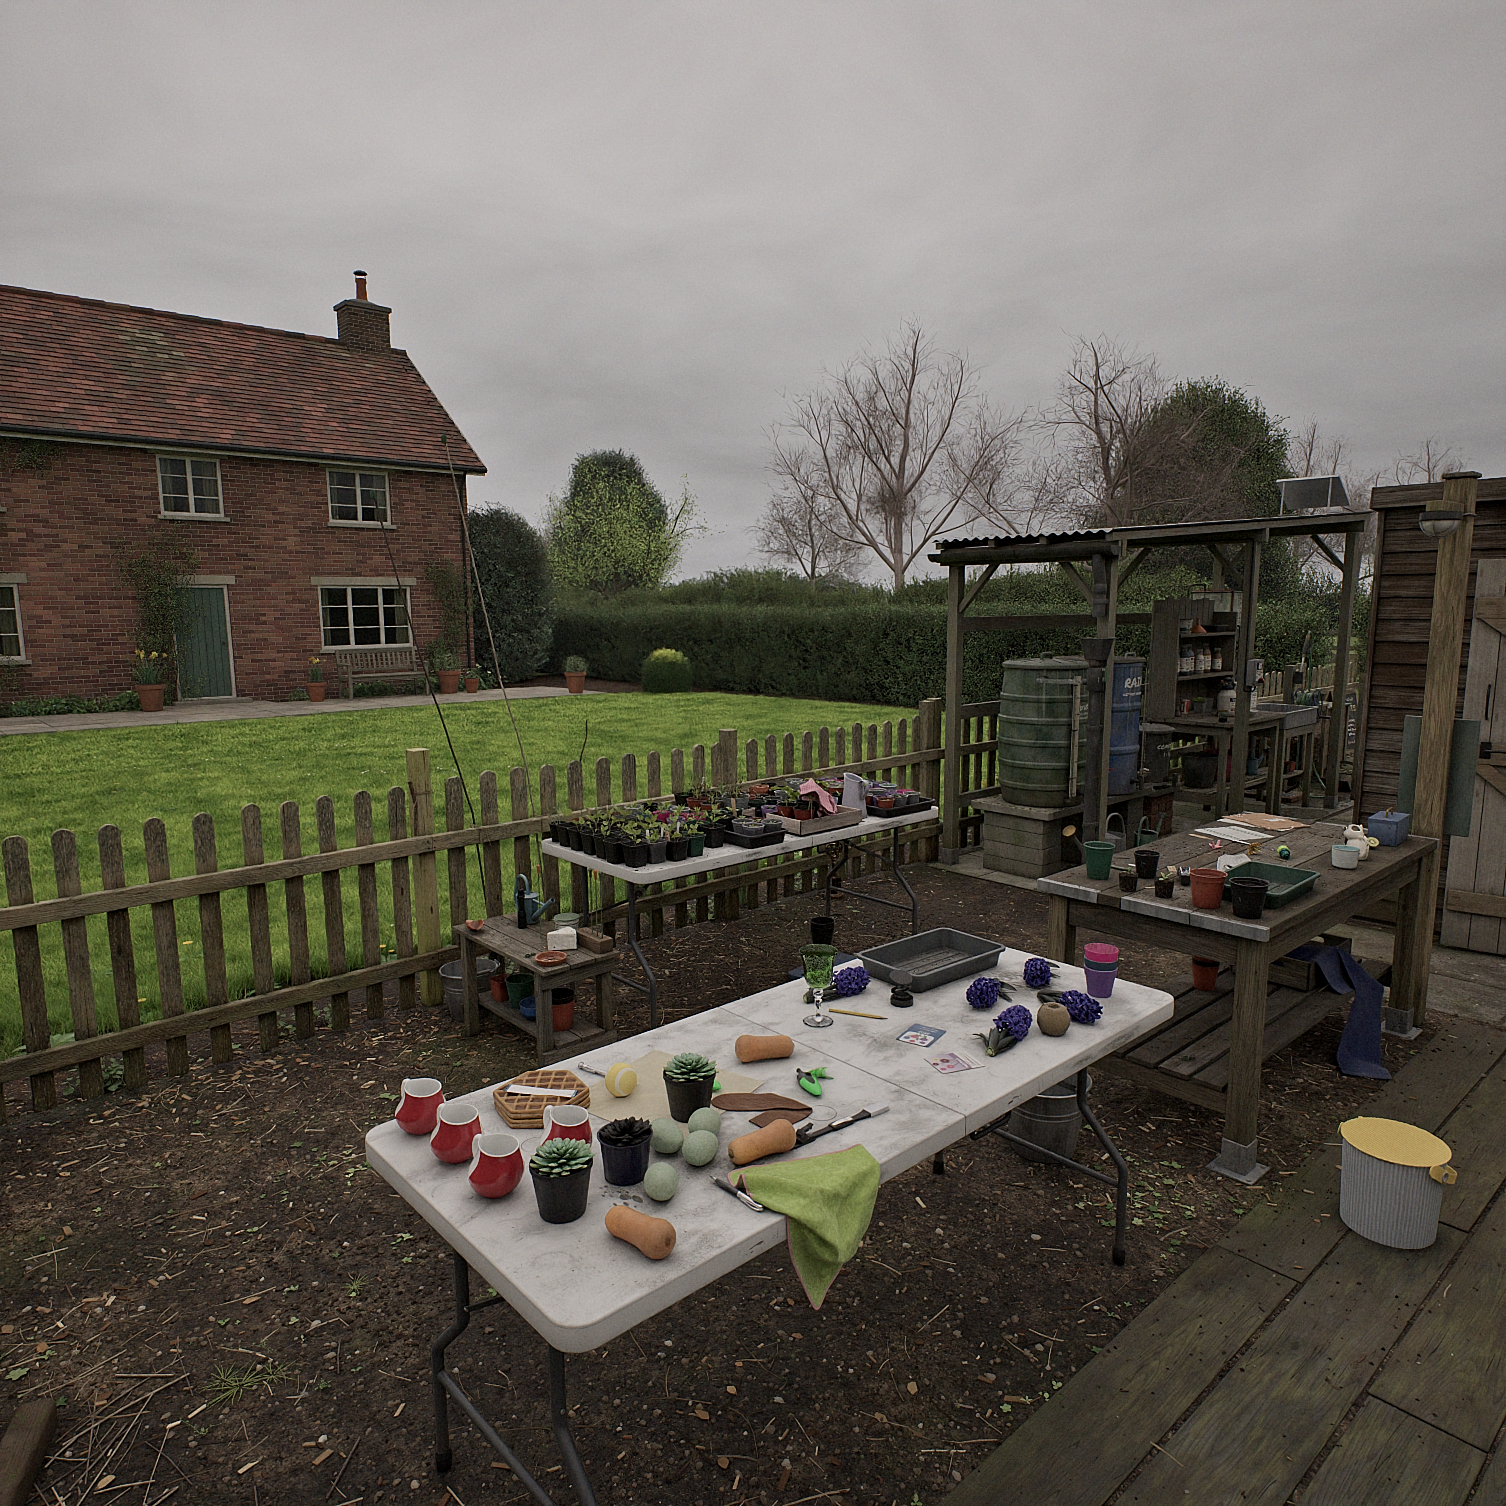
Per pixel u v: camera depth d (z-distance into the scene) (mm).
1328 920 3431
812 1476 2079
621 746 12391
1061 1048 2337
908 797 4955
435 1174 1837
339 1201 3052
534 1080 2129
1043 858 6447
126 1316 2561
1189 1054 3375
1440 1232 2865
